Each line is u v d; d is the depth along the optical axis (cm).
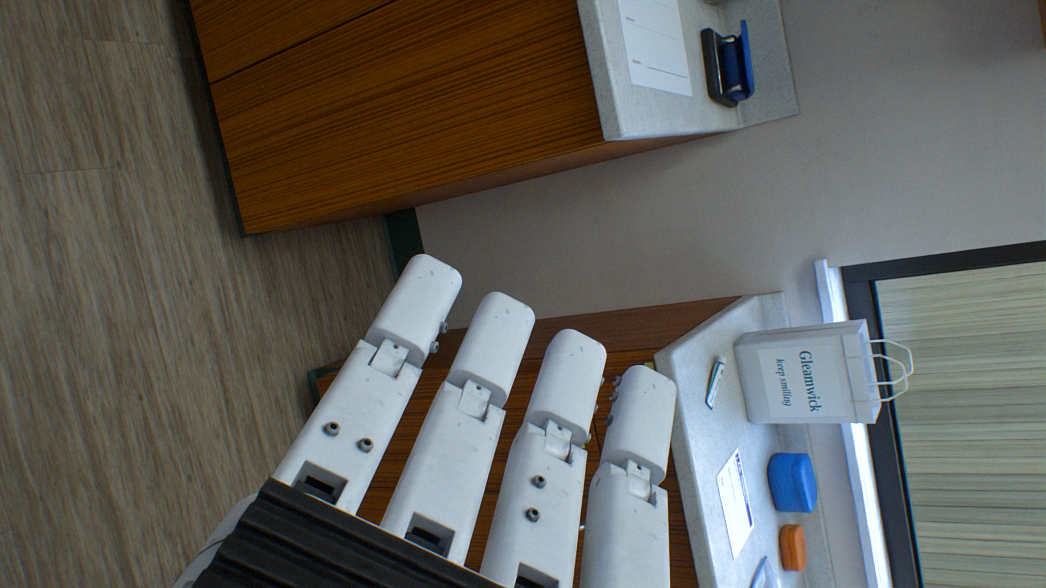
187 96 148.2
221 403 146.5
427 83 114.5
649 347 115.1
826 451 141.8
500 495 15.6
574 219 160.7
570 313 165.7
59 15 129.8
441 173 116.3
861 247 131.8
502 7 105.2
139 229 137.2
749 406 130.1
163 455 135.9
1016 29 114.1
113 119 135.6
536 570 13.3
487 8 106.5
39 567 117.4
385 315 16.9
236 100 137.8
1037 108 114.6
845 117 129.1
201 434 142.4
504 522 14.1
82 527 123.3
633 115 100.4
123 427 130.7
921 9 120.1
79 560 122.3
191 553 137.9
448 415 15.4
